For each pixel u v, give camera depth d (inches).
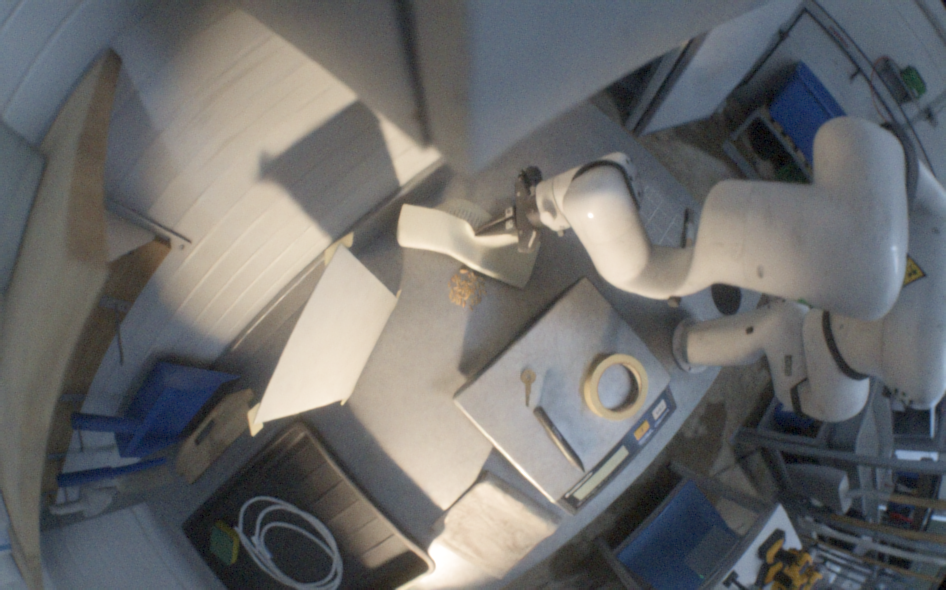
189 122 7.45
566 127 26.97
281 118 10.77
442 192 25.51
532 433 17.23
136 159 6.48
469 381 19.58
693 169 64.25
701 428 51.23
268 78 8.74
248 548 18.33
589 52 2.85
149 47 4.11
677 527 38.88
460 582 18.60
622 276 12.85
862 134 2.56
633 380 17.67
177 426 17.06
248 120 9.56
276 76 8.93
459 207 23.46
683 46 37.69
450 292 23.72
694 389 21.61
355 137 15.17
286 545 18.96
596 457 16.76
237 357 21.13
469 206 23.62
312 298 11.28
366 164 17.62
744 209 5.96
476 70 2.11
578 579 44.97
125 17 2.63
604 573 44.93
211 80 6.97
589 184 11.12
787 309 11.36
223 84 7.46
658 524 39.41
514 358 18.20
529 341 18.39
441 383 22.32
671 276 10.84
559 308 18.78
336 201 18.31
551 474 16.63
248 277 16.88
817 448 26.36
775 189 5.27
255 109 9.42
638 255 12.08
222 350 19.69
